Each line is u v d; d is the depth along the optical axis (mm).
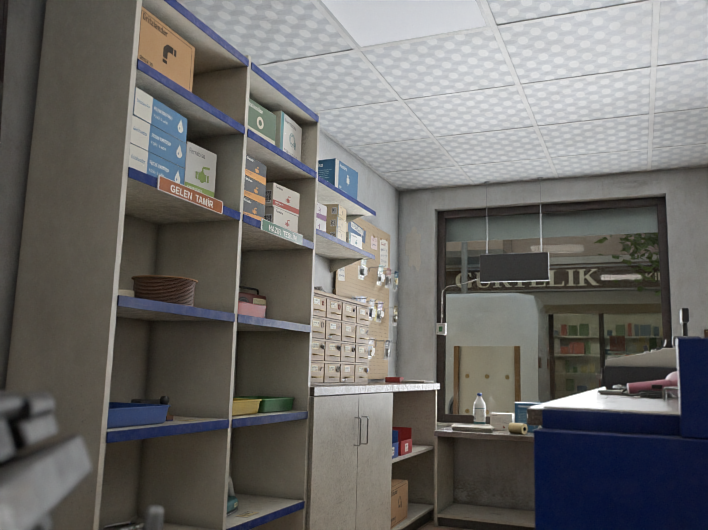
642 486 1042
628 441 1059
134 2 1960
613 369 3074
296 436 2860
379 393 3602
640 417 1090
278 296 2998
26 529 269
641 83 3240
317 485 2878
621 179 4673
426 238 5146
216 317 2261
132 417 1935
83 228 1899
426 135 4034
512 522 4188
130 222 2418
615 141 4048
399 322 5123
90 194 1909
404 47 2944
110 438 1790
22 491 279
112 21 1982
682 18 2647
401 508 4021
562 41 2854
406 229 5219
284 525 2818
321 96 3497
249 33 2858
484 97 3456
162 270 2517
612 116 3661
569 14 2635
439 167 4655
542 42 2867
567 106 3542
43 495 308
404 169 4725
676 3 2542
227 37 2897
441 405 4994
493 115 3694
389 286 5000
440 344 5068
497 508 4597
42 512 298
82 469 409
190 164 2289
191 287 2191
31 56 2072
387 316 4871
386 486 3648
